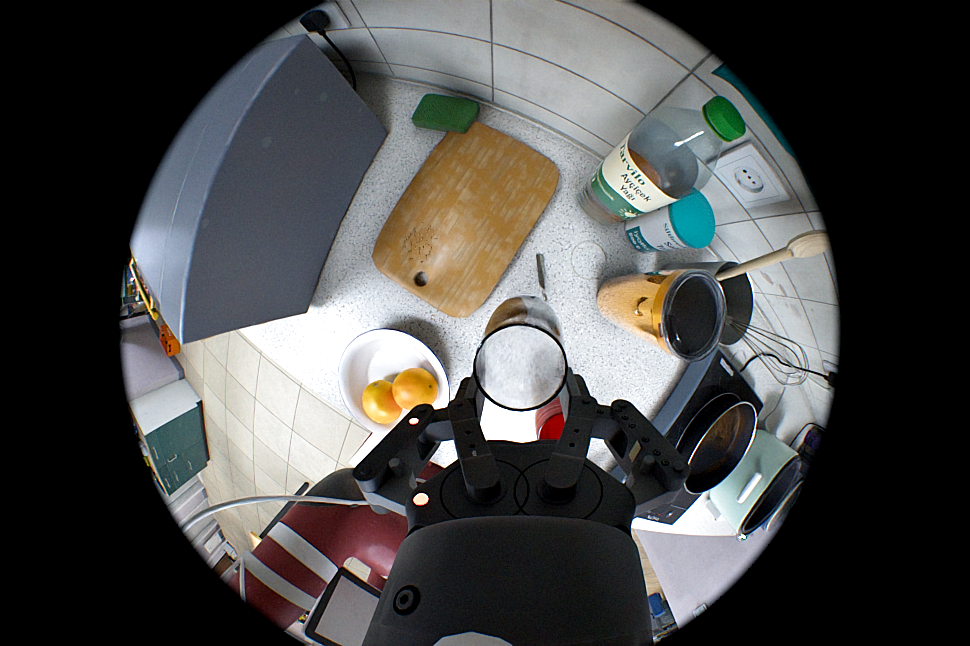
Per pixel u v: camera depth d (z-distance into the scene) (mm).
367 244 391
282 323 423
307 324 420
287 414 1498
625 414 113
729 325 281
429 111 321
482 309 400
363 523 283
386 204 378
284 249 273
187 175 119
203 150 114
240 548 2311
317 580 182
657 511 77
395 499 88
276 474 1639
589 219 367
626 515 65
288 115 158
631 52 123
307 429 1505
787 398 393
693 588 581
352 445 1496
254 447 1607
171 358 1483
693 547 806
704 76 94
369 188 374
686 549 840
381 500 91
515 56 205
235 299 220
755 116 85
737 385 337
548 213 369
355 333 417
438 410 142
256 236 215
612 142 289
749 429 316
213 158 116
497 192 354
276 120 149
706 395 344
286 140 179
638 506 72
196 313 164
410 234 368
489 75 262
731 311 283
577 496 77
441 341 412
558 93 246
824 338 188
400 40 215
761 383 392
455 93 333
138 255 138
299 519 234
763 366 385
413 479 102
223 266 184
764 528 303
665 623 1365
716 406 337
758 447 344
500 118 343
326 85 170
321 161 249
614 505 69
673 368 399
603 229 368
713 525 482
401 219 367
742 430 334
